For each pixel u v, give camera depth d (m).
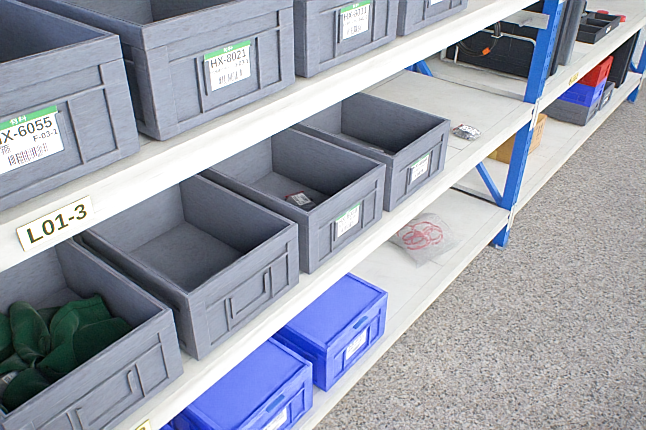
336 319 1.661
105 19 0.801
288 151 1.634
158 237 1.443
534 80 2.142
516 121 2.079
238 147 0.964
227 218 1.367
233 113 0.953
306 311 1.687
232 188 1.380
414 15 1.298
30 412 0.840
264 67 0.975
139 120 0.874
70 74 0.708
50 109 0.701
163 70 0.806
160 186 0.860
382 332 1.834
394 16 1.222
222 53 0.886
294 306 1.314
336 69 1.127
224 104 0.925
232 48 0.898
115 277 1.077
